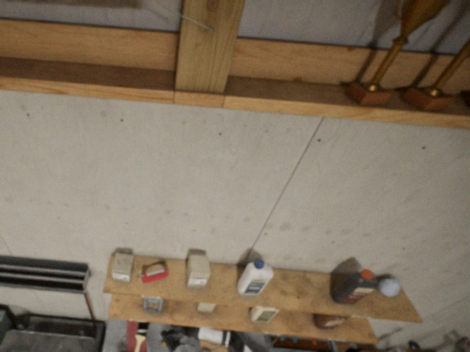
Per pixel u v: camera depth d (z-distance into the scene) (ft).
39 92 2.509
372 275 3.471
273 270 4.314
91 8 2.542
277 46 2.565
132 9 2.517
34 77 2.468
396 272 4.204
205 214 3.566
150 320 4.607
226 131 2.668
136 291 3.938
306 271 4.334
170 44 2.621
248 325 4.636
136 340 5.673
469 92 2.732
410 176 2.893
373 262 4.060
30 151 3.029
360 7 2.384
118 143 2.864
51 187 3.416
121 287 3.970
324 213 3.391
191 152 2.878
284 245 3.923
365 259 4.021
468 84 2.679
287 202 3.302
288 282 4.176
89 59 2.775
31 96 2.556
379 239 3.671
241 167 2.971
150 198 3.426
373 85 2.372
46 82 2.435
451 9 2.345
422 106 2.406
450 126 2.450
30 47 2.735
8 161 3.159
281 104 2.420
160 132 2.731
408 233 3.541
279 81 2.725
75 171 3.193
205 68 2.323
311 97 2.483
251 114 2.522
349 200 3.204
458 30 2.459
